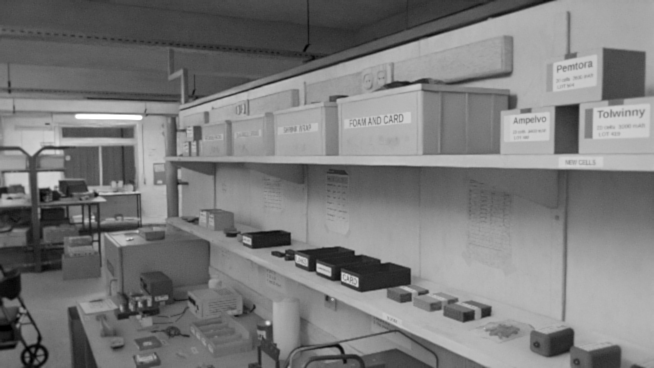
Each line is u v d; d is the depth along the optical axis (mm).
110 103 11687
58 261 7959
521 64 1198
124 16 5370
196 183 3507
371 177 1735
